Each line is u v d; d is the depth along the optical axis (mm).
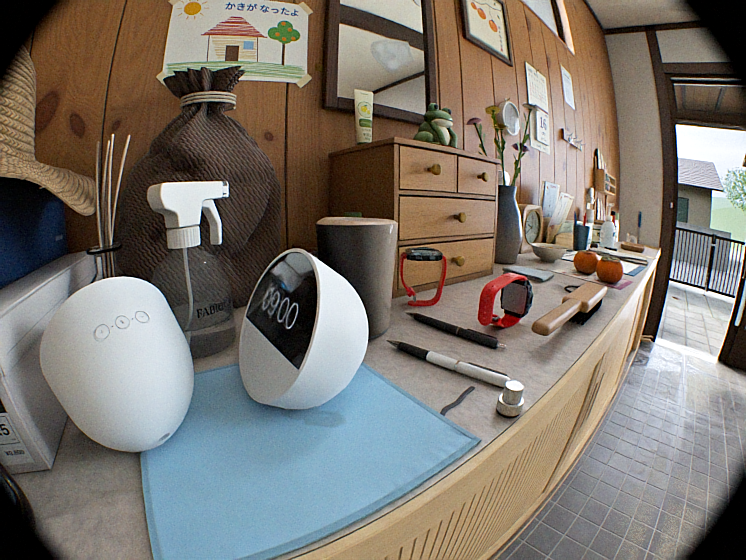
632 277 603
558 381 235
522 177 985
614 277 526
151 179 320
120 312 132
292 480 145
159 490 118
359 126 529
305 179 554
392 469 156
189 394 163
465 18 670
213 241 322
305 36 471
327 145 562
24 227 175
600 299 383
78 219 331
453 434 183
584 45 1320
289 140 517
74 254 296
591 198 1443
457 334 336
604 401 865
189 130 327
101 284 132
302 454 166
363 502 133
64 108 264
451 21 662
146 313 146
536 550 660
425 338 335
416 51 611
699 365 1451
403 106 627
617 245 1252
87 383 105
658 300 1908
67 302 114
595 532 645
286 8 429
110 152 212
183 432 170
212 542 96
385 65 576
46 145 262
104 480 111
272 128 493
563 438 488
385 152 429
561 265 722
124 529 86
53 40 205
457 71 712
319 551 104
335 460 163
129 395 118
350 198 523
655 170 1755
